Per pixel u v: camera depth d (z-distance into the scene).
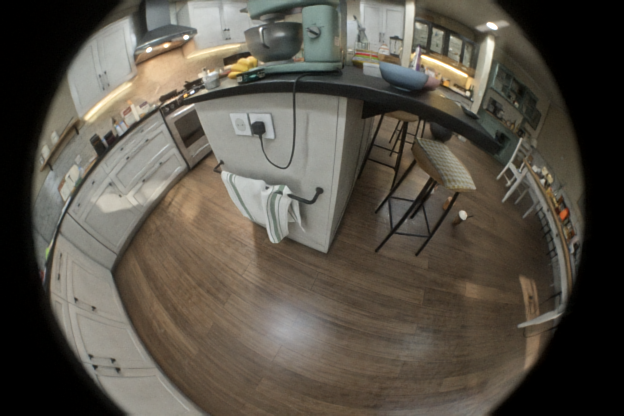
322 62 0.340
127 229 0.921
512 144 1.279
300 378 0.514
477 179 1.394
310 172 0.514
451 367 0.352
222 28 1.042
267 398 0.411
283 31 0.281
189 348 0.549
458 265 0.812
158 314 0.646
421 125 2.289
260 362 0.571
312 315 0.756
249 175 0.690
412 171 1.451
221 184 1.428
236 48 1.703
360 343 0.630
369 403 0.355
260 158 0.567
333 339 0.661
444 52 1.219
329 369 0.546
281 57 0.377
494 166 1.655
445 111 0.189
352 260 0.948
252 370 0.531
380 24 1.314
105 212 0.644
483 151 1.975
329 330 0.696
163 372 0.340
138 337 0.443
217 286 0.849
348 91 0.251
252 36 0.286
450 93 1.647
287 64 0.353
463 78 1.474
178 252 0.984
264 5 0.205
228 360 0.553
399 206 1.184
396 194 1.263
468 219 1.042
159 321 0.613
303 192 0.611
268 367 0.554
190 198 1.340
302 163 0.498
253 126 0.412
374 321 0.702
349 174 0.813
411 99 0.205
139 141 0.858
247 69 0.474
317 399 0.416
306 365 0.568
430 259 0.886
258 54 0.350
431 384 0.324
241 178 0.604
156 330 0.558
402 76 0.212
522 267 0.532
